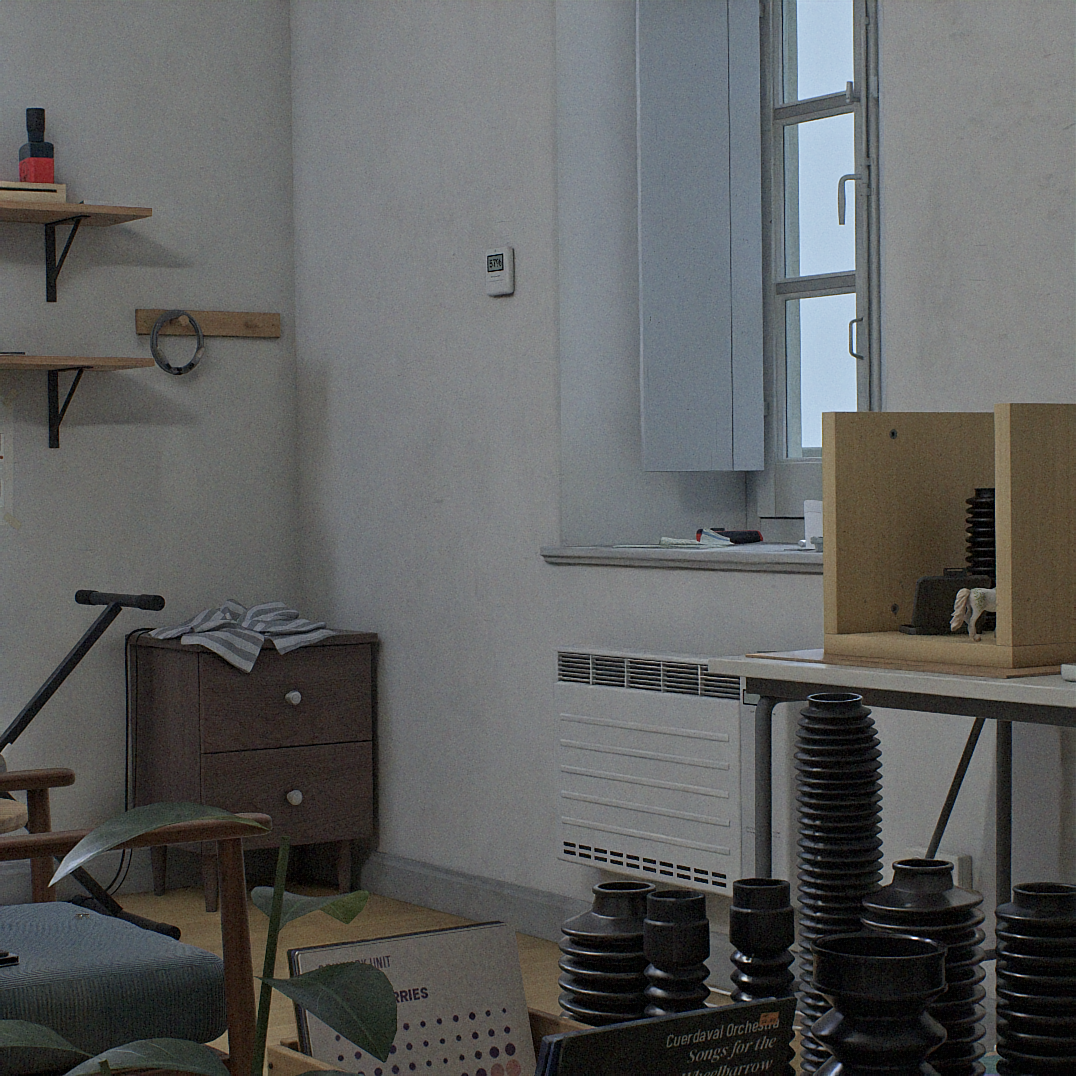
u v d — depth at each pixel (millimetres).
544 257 5069
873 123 4828
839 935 1864
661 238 5007
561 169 5043
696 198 5038
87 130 5679
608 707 4736
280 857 1312
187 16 5817
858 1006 1789
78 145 5667
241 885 2825
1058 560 3327
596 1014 1798
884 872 4236
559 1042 1469
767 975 1795
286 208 5973
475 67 5272
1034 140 3891
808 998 2004
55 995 2756
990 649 3314
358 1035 1218
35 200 5375
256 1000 4546
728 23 5062
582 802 4819
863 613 3607
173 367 5761
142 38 5753
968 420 3720
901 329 4163
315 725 5574
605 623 4919
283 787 5530
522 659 5178
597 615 4942
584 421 5075
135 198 5749
